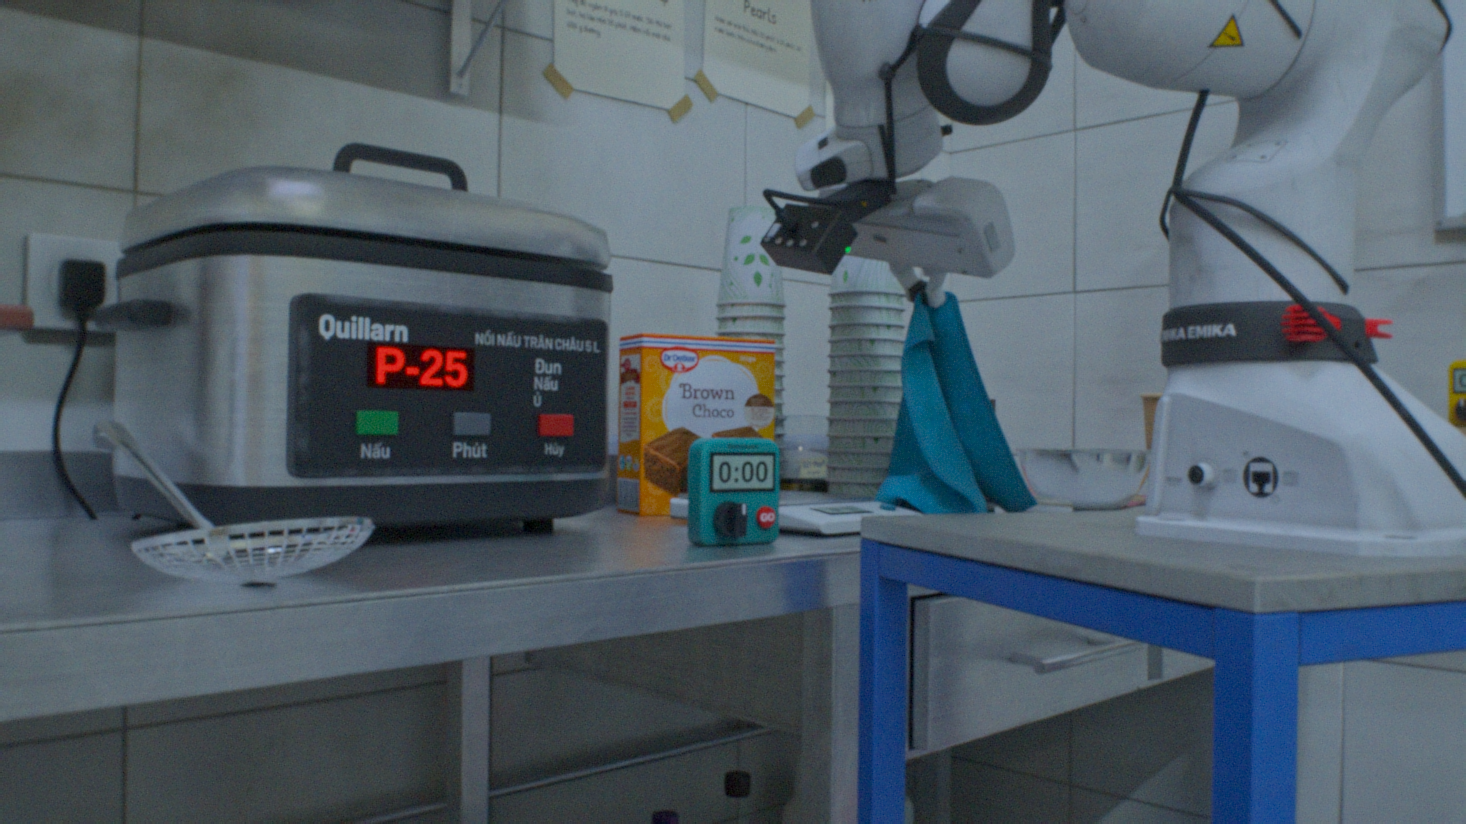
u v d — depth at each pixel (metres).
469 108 1.368
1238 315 0.705
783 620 1.025
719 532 0.878
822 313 1.786
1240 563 0.564
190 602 0.570
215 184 0.807
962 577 0.731
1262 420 0.675
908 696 0.938
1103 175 1.808
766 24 1.703
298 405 0.787
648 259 1.553
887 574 0.821
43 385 1.059
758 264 1.319
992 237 1.006
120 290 0.928
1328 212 0.704
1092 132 1.822
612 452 1.325
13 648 0.501
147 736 1.118
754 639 1.050
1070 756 1.827
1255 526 0.671
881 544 0.831
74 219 1.077
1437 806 1.452
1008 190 1.930
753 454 0.897
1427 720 1.464
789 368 1.736
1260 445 0.675
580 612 0.710
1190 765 1.686
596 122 1.495
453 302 0.878
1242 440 0.686
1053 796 1.844
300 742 1.224
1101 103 1.812
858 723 0.853
